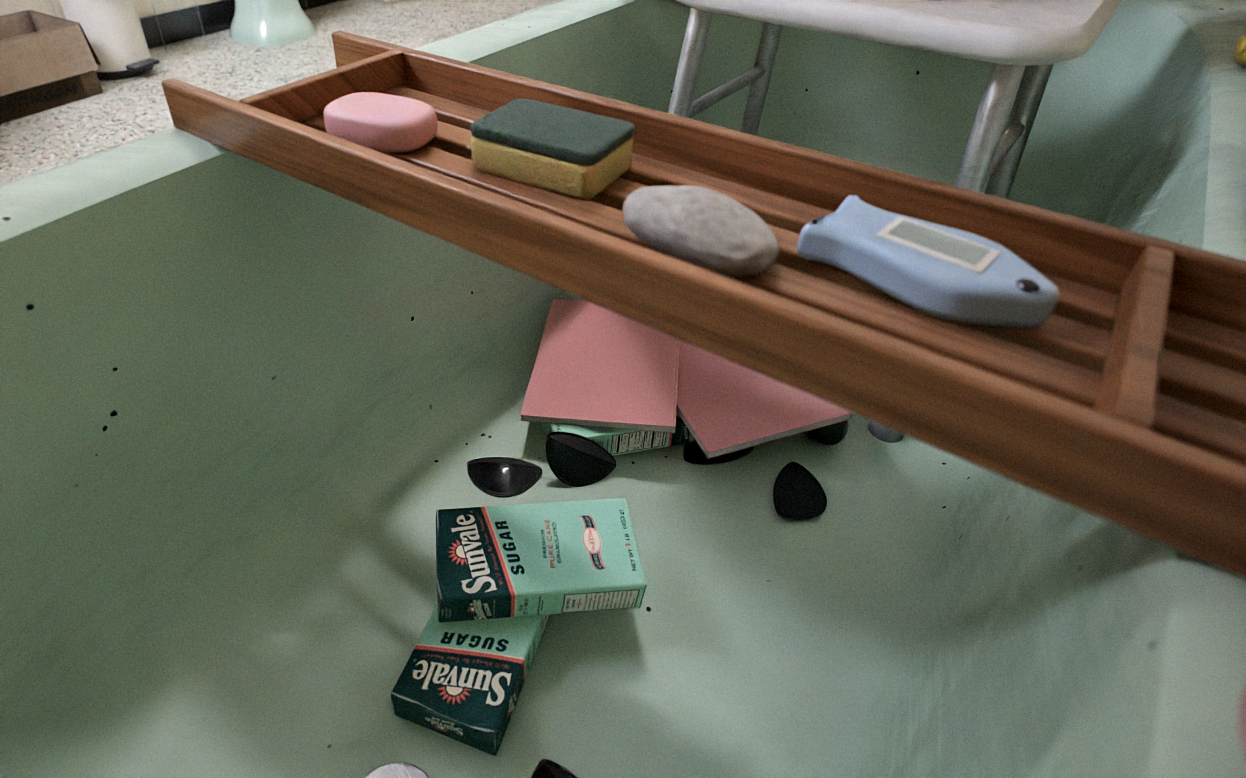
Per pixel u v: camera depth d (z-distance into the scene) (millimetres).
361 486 780
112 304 532
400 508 773
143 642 611
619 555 632
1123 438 262
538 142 463
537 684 626
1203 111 662
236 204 590
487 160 492
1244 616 248
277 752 581
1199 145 607
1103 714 256
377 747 585
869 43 1202
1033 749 298
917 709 506
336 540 740
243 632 659
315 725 598
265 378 669
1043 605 386
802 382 335
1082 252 390
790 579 705
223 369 630
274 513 711
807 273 416
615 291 380
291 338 681
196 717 600
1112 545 336
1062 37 595
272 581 694
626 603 630
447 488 795
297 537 725
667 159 521
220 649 643
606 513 665
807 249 402
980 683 420
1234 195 500
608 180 477
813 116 1279
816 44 1235
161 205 541
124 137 1891
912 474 809
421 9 2934
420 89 641
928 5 662
